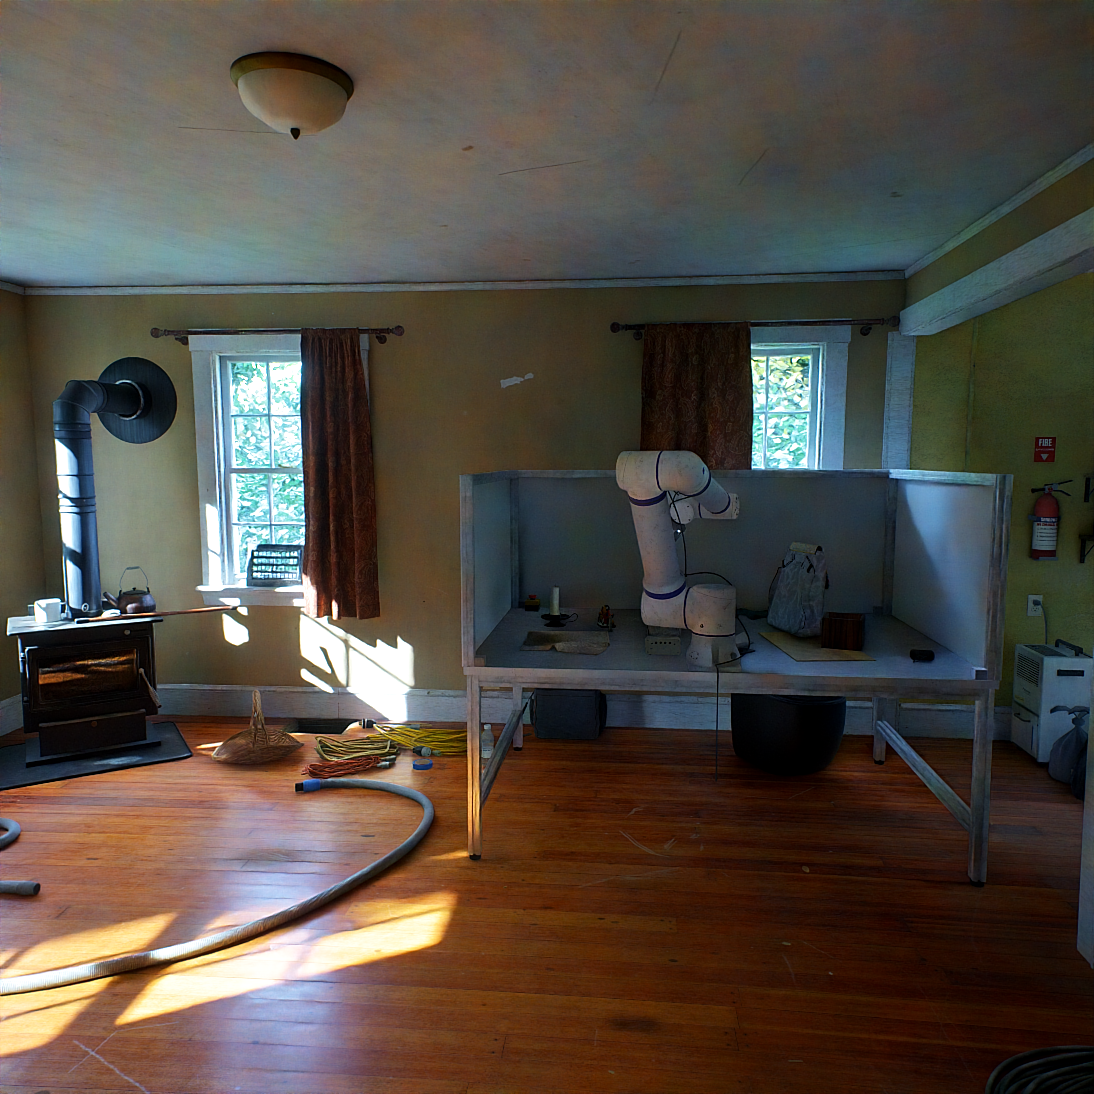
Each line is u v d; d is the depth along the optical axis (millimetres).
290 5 1899
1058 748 4154
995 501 3006
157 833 3592
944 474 3483
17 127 2622
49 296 5029
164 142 2719
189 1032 2366
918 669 3200
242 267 4469
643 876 3202
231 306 4931
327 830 3602
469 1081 2172
